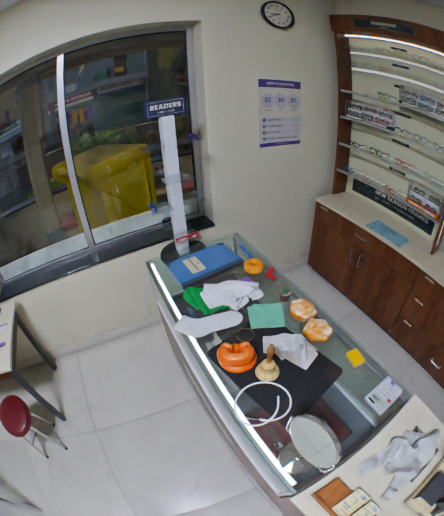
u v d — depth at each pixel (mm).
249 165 1913
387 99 1396
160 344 2081
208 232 2053
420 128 1381
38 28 582
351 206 2141
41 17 516
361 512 347
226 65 1401
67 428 1368
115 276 1846
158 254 1937
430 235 1662
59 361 1870
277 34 1369
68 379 1737
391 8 778
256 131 1785
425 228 1693
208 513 958
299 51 1521
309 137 2024
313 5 1241
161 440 1414
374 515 312
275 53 1469
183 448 1374
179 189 1489
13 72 772
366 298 2068
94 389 1698
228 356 863
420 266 1472
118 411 1569
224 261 1356
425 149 1429
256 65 1480
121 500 961
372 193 2110
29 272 1593
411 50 989
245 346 893
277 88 1650
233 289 1175
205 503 1027
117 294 1929
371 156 1962
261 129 1790
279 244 2504
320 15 1331
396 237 1733
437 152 1219
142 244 1836
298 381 833
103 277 1799
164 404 1648
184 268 1324
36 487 760
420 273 1493
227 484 1153
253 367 894
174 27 1187
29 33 562
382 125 1581
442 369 1356
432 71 951
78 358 1921
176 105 1237
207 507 1000
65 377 1748
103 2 717
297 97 1761
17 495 525
